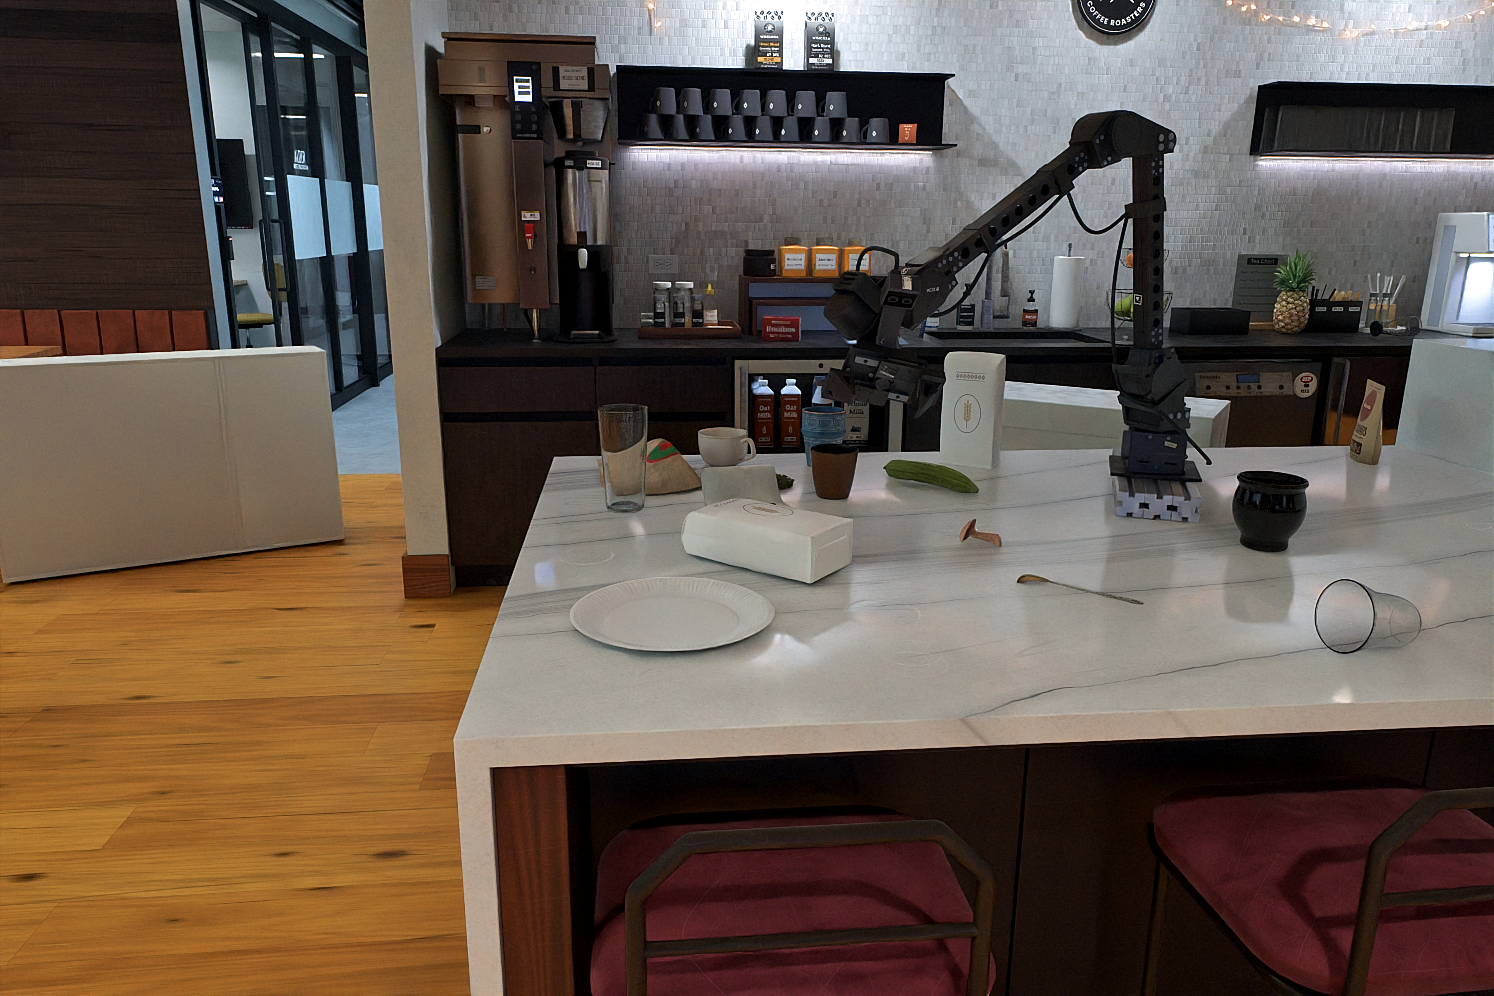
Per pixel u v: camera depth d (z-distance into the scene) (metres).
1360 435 2.015
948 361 1.924
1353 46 4.216
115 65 4.798
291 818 2.334
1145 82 4.166
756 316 3.940
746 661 1.083
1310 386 3.868
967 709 0.982
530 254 3.592
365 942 1.940
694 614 1.206
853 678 1.046
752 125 3.954
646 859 1.115
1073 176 1.518
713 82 3.989
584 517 1.595
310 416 4.138
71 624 3.415
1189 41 4.143
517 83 3.447
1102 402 3.225
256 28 6.042
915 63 4.055
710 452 1.888
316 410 4.145
